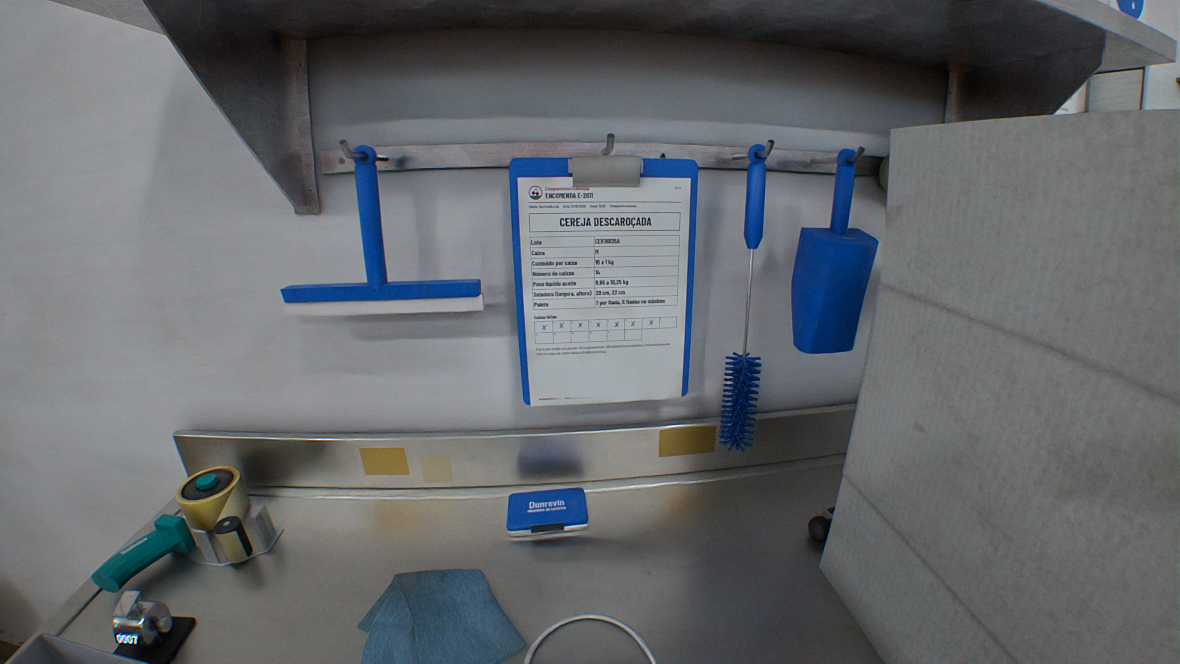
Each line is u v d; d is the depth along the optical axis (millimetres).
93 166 453
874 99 586
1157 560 153
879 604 376
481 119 528
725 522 570
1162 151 153
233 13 349
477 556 505
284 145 462
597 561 506
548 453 627
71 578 618
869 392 409
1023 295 245
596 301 552
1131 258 175
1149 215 164
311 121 496
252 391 577
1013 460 251
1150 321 167
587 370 576
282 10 370
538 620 424
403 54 492
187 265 515
